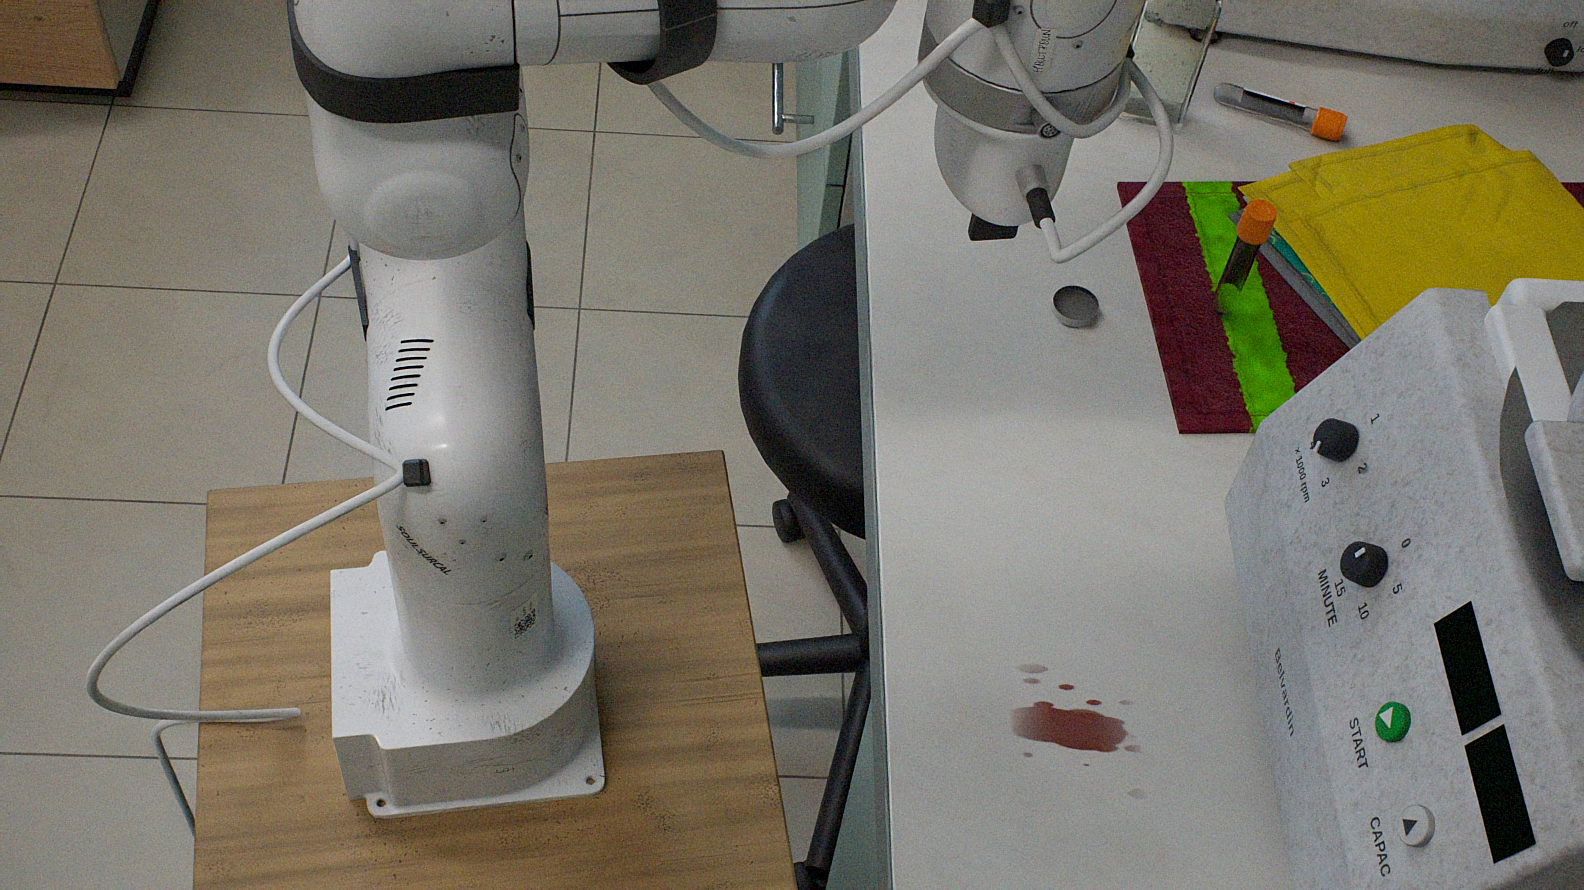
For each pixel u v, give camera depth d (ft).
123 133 7.380
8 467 6.377
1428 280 3.275
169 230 7.092
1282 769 2.643
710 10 1.974
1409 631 2.403
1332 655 2.520
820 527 6.161
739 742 3.415
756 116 7.745
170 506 6.337
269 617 3.491
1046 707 2.762
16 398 6.556
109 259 6.979
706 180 7.494
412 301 2.793
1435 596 2.380
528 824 3.282
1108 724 2.754
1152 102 2.281
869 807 3.786
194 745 5.809
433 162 2.122
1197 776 2.717
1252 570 2.817
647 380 6.844
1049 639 2.839
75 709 5.849
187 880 5.542
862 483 4.374
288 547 3.587
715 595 3.603
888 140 3.475
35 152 7.278
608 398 6.778
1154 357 3.204
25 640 5.981
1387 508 2.507
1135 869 2.619
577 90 7.749
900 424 3.068
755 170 7.552
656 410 6.763
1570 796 2.102
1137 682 2.806
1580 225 3.395
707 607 3.585
